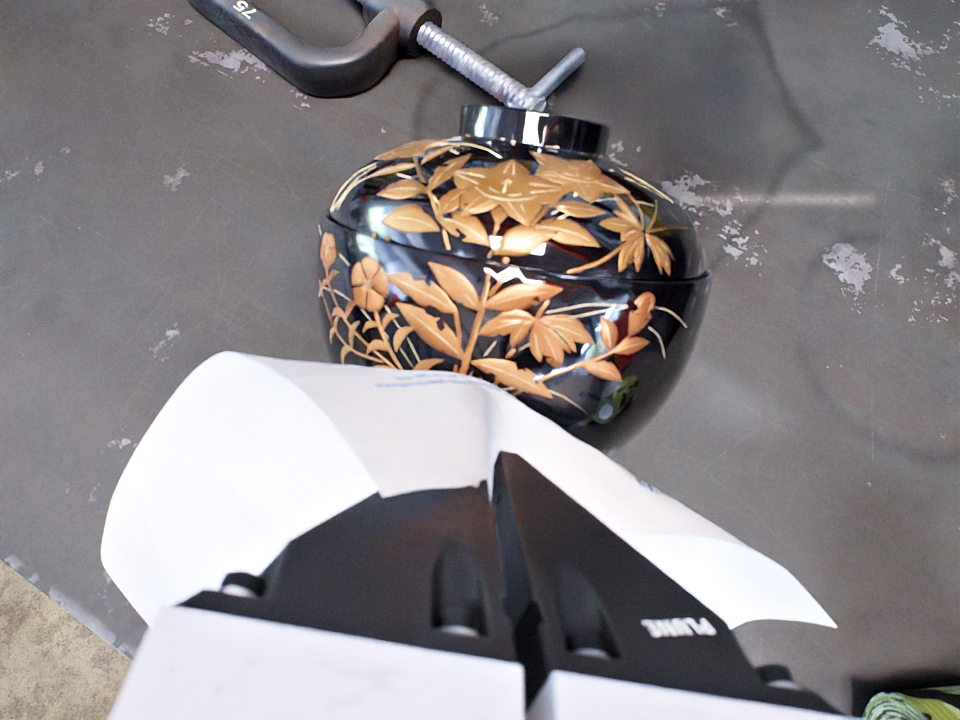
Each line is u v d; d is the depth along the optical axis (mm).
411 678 76
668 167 311
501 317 160
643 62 333
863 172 311
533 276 157
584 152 190
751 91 328
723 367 276
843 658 237
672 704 81
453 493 120
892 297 288
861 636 240
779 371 276
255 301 285
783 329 283
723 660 93
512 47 336
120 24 339
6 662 1046
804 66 334
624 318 165
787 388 273
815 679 235
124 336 279
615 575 108
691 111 323
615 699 80
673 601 104
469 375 166
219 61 331
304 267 291
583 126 187
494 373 165
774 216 302
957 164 314
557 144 186
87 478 258
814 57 336
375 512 108
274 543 173
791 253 296
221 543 177
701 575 177
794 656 238
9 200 302
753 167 312
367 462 114
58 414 266
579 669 84
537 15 344
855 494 258
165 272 289
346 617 83
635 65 333
